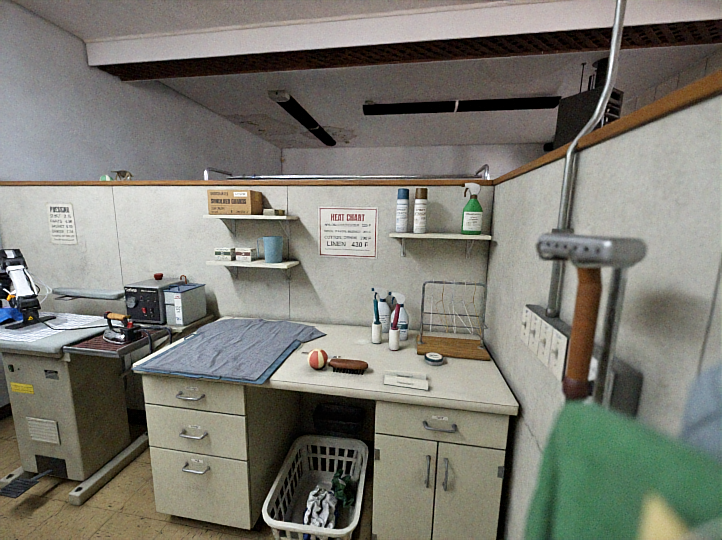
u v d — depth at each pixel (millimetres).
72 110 2670
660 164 541
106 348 1504
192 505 1448
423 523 1257
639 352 571
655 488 157
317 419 1838
